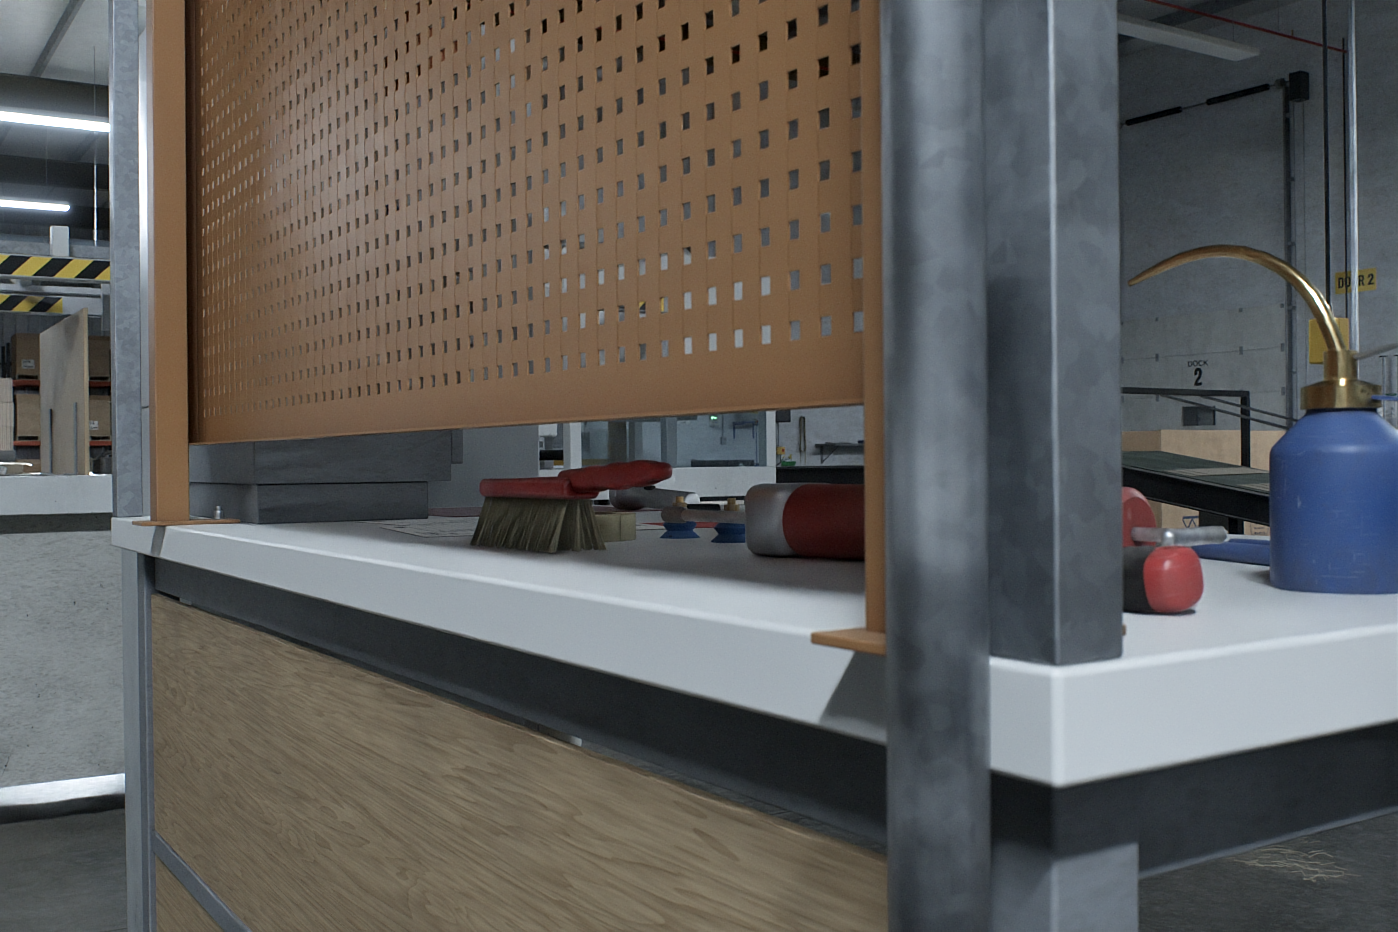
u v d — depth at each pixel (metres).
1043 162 0.496
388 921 1.182
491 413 1.015
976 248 0.500
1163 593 0.640
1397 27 18.097
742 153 0.740
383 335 1.203
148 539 1.810
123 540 1.957
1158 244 21.393
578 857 0.886
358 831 1.244
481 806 1.014
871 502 0.560
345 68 1.282
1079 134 0.500
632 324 0.840
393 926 1.172
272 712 1.472
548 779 0.921
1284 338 19.487
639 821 0.820
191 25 1.776
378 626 1.207
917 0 0.495
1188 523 8.038
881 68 0.512
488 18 1.012
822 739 0.679
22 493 3.548
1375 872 3.213
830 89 0.676
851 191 0.664
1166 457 5.613
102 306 3.932
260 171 1.525
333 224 1.315
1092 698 0.500
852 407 21.369
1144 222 21.612
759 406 0.695
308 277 1.382
